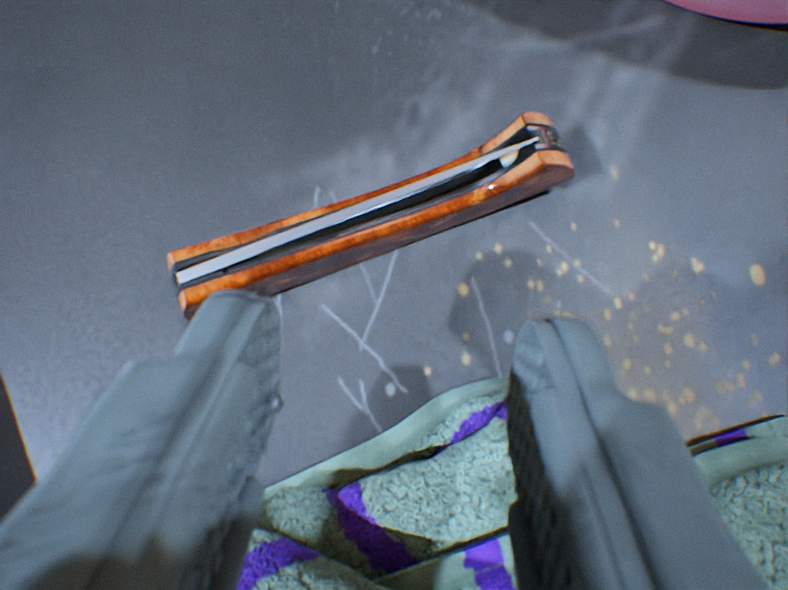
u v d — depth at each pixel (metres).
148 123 0.196
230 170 0.191
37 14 0.207
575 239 0.180
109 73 0.201
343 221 0.158
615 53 0.189
